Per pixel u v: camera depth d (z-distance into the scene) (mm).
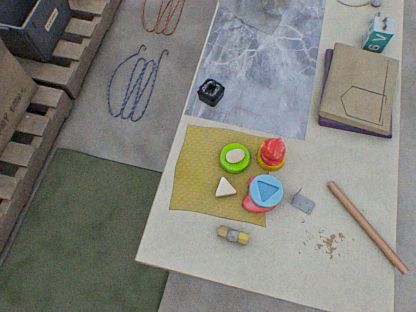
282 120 1104
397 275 1630
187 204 996
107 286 1611
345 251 942
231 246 949
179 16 2272
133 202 1772
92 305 1579
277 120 1104
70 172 1821
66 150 1857
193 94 1145
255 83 1161
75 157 1850
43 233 1698
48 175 1800
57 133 1912
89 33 2035
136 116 1981
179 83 2070
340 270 922
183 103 2014
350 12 1286
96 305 1579
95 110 1998
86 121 1969
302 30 1252
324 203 996
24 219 1721
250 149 1065
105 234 1708
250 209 974
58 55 1972
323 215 982
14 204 1677
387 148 1064
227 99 1137
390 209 988
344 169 1037
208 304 1584
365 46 1197
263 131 1089
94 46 2102
